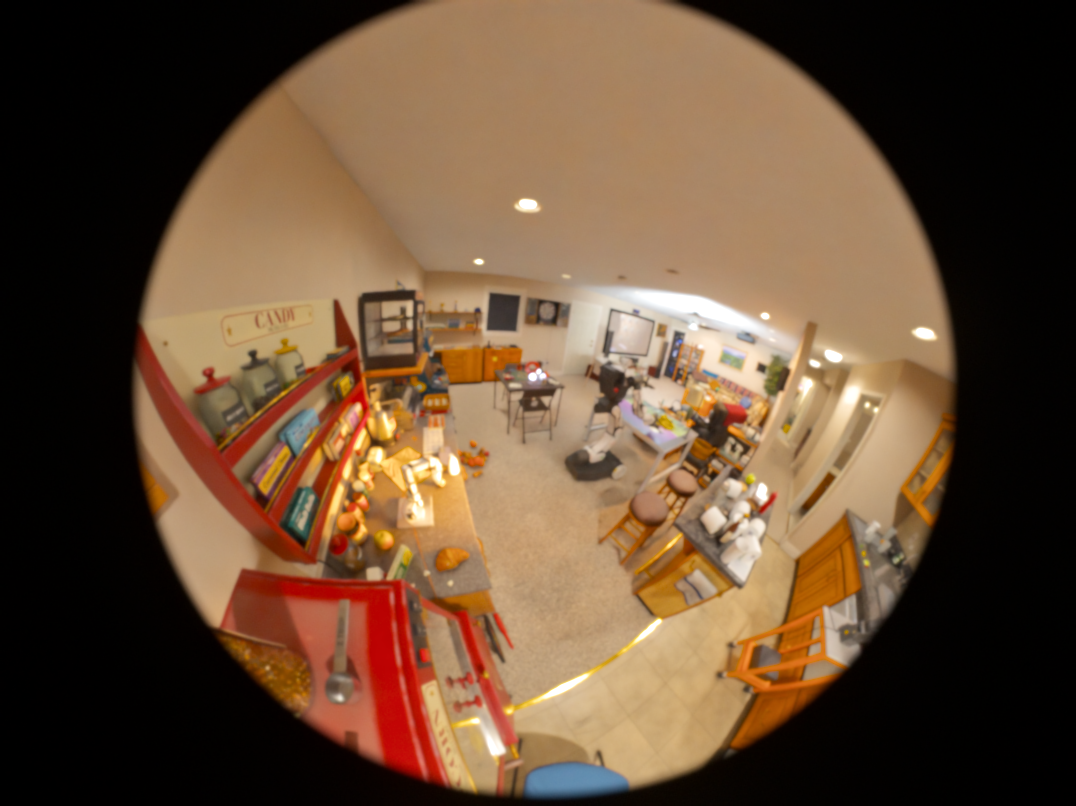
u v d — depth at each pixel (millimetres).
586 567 1270
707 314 3346
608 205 803
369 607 123
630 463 2616
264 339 218
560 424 3389
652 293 3203
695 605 566
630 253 1517
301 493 285
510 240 1664
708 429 2624
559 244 1667
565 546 1457
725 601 740
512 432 2995
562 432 3175
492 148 419
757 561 968
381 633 97
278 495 177
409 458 1015
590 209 892
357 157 263
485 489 1948
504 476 2171
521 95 186
